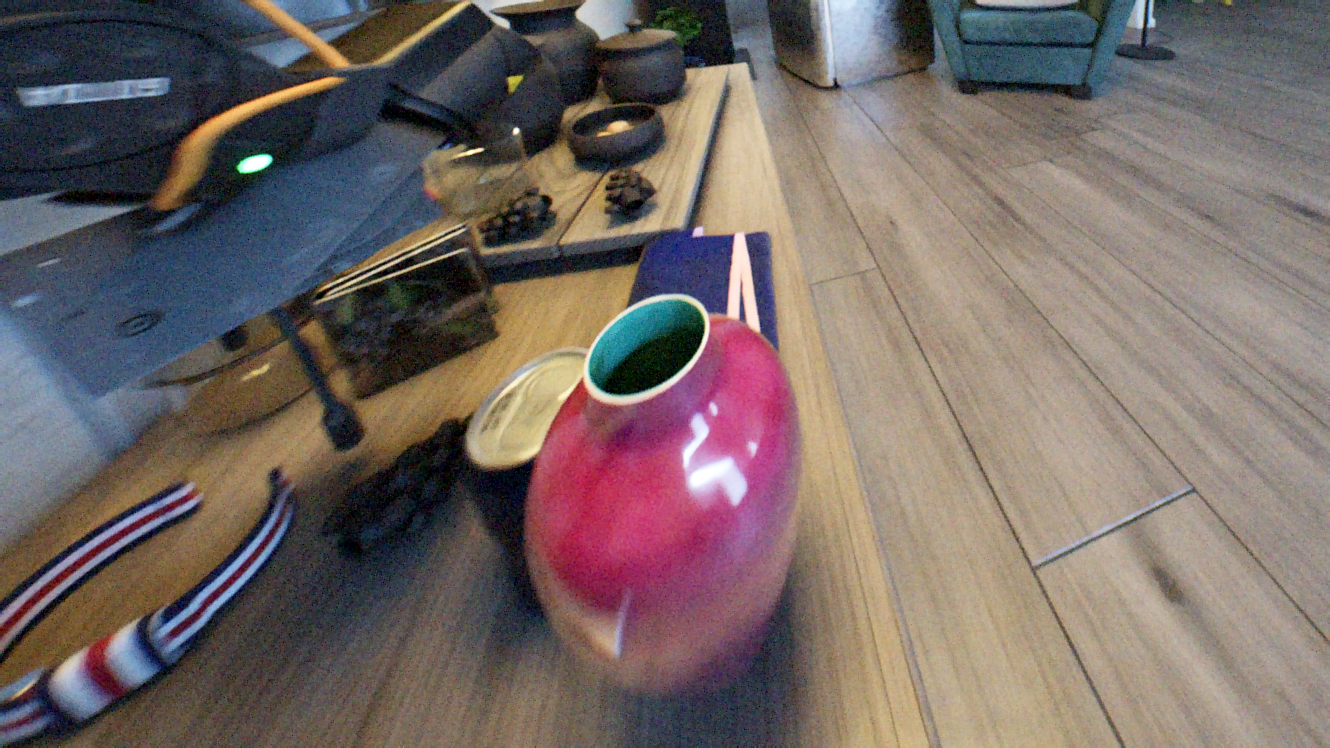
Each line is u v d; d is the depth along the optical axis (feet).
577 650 0.438
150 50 0.355
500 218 1.299
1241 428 2.063
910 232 3.506
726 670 0.506
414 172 0.561
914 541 1.744
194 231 0.415
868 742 0.539
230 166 0.393
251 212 0.445
